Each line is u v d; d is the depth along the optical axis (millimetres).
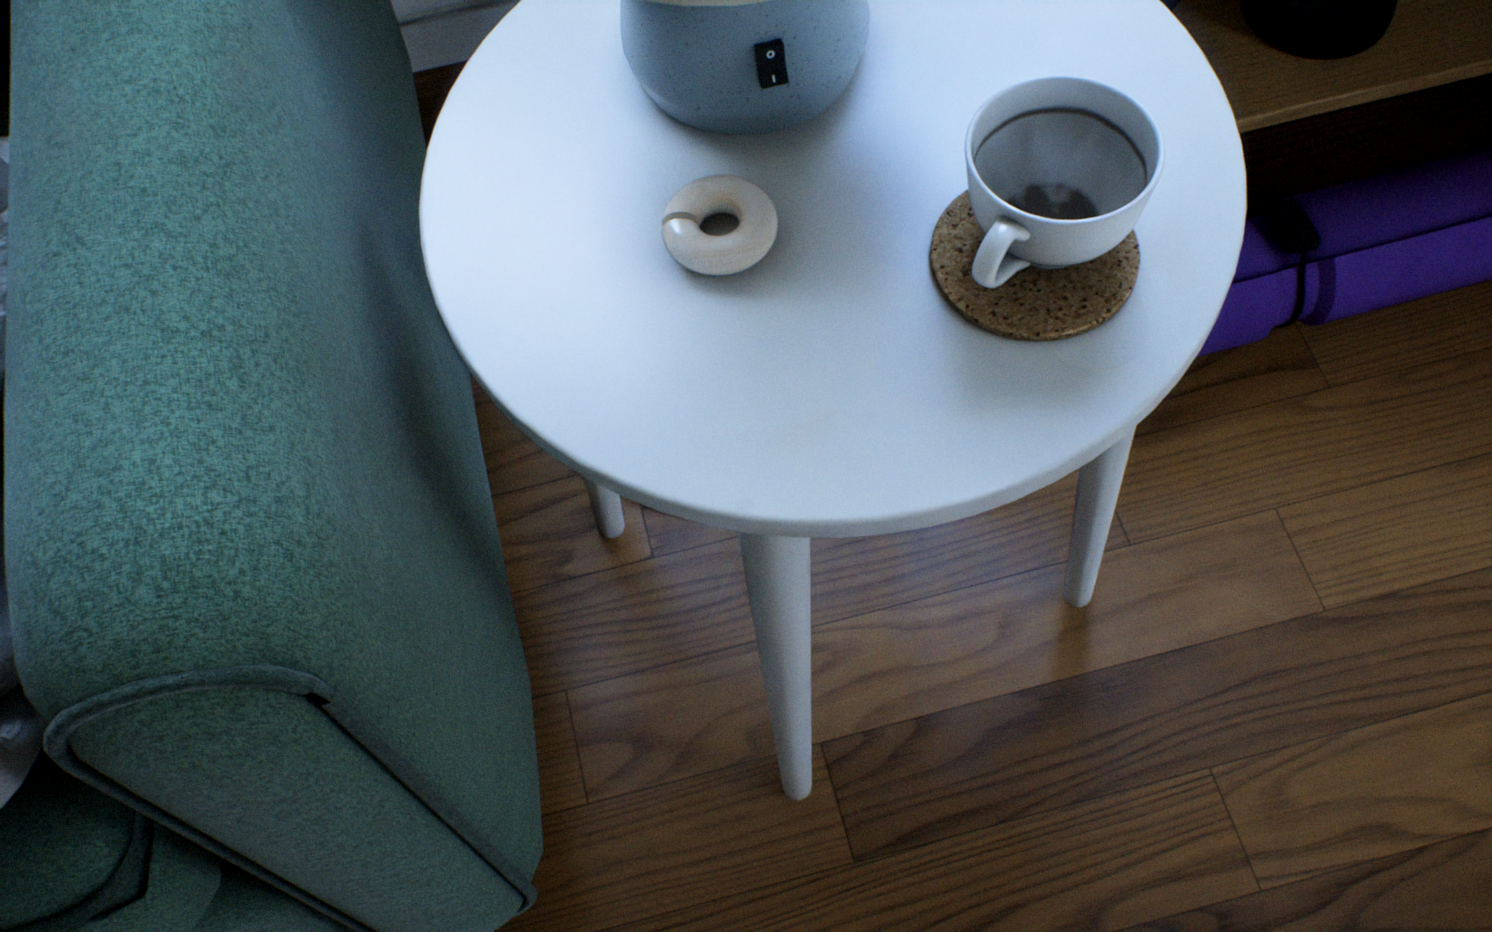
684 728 1095
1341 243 1147
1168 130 709
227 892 762
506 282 688
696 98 699
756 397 648
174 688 480
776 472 629
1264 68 1177
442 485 787
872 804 1058
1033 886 1023
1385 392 1199
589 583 1158
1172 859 1026
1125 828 1038
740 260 667
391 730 596
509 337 673
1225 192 688
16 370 536
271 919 774
